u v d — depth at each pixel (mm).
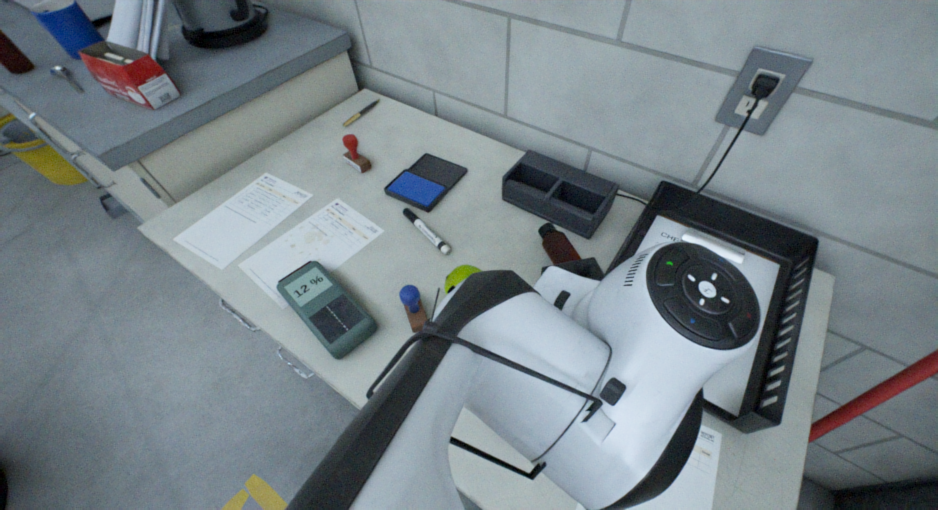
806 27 472
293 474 1139
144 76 683
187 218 737
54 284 1564
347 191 778
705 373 212
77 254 1658
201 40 848
